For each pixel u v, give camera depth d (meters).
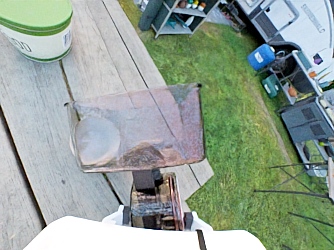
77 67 0.351
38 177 0.237
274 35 2.472
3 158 0.223
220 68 2.000
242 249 0.104
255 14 2.583
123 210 0.154
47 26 0.231
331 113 1.865
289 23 2.228
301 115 2.099
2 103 0.248
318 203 2.230
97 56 0.389
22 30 0.224
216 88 1.797
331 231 2.062
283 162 2.062
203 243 0.105
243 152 1.616
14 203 0.212
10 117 0.246
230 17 3.000
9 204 0.209
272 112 2.409
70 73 0.337
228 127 1.657
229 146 1.516
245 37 3.130
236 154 1.577
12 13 0.213
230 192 1.361
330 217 2.215
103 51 0.403
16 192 0.217
